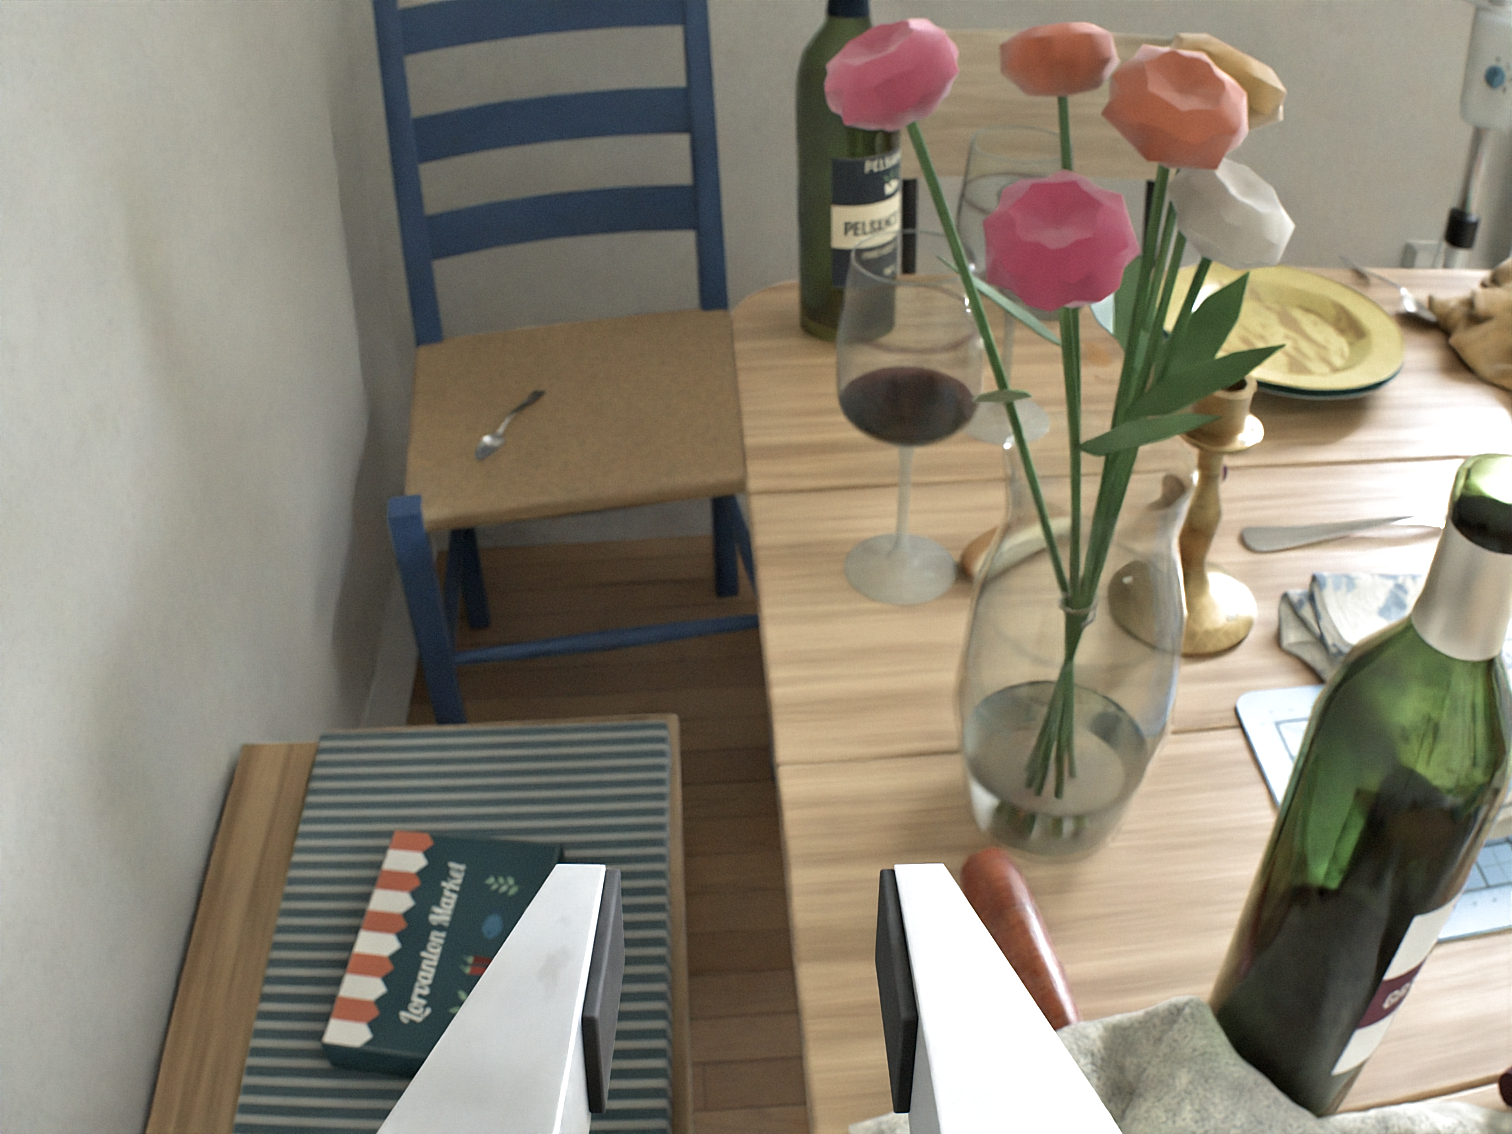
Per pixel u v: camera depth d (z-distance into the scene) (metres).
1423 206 1.802
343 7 1.576
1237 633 0.737
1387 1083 0.512
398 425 1.885
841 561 0.812
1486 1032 0.525
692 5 1.510
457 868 0.936
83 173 0.858
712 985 1.447
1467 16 1.622
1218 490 0.712
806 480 0.879
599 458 1.440
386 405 1.814
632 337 1.646
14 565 0.752
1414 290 1.085
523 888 0.921
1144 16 1.632
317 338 1.475
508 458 1.447
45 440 0.801
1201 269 0.456
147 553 0.967
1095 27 0.477
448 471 1.432
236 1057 0.877
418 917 0.901
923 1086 0.145
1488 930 0.567
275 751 1.118
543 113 1.572
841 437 0.917
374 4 1.452
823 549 0.821
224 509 1.148
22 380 0.770
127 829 0.889
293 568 1.348
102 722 0.865
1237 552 0.804
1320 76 1.682
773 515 0.850
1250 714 0.692
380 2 1.452
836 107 0.423
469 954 0.876
